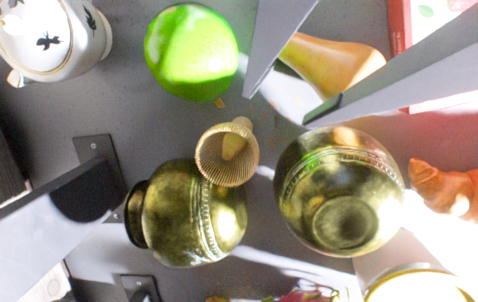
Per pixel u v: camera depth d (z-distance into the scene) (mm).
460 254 340
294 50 259
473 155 297
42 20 237
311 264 385
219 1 287
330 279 389
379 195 205
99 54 282
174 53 217
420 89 77
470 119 285
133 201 298
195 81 233
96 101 354
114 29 317
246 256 400
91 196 340
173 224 247
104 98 350
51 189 286
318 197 213
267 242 385
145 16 306
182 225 246
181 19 214
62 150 391
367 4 265
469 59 62
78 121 369
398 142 306
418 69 71
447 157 302
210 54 222
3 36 251
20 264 246
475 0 223
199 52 218
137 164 377
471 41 59
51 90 360
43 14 236
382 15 266
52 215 282
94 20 260
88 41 253
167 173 271
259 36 85
